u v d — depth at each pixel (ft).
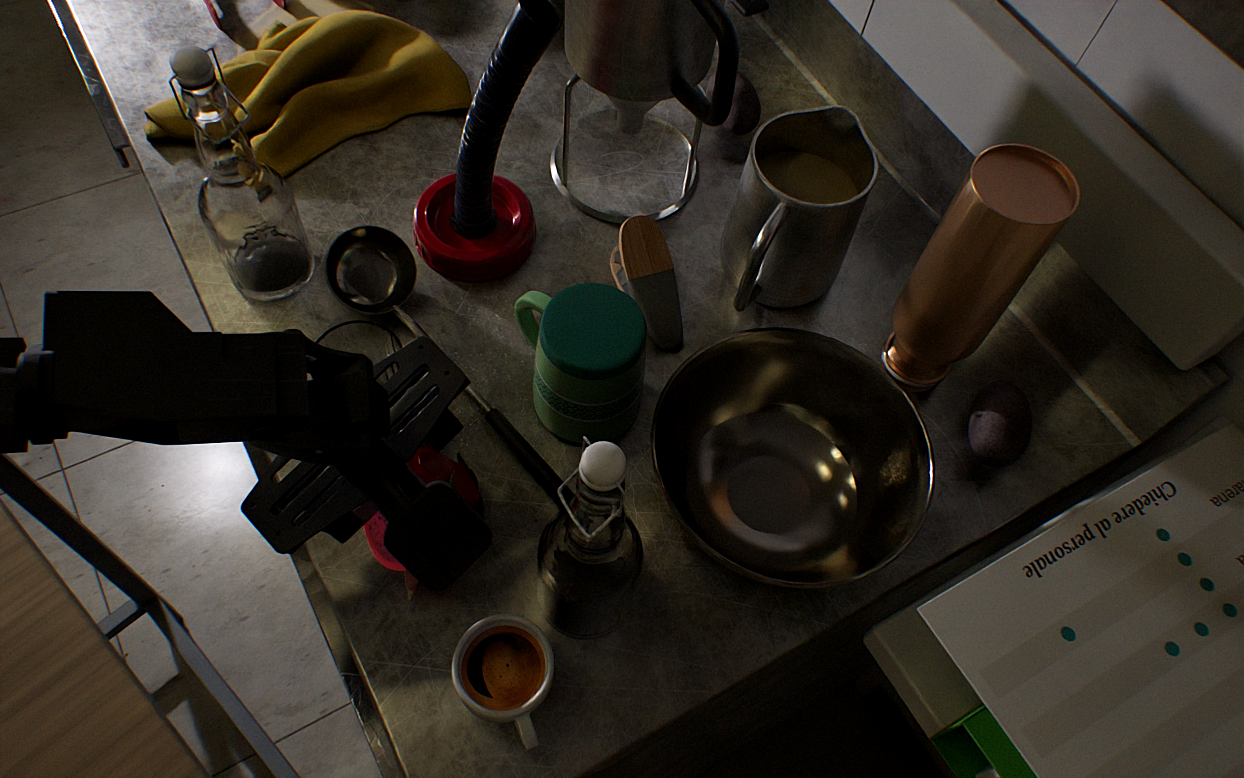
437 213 2.810
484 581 2.325
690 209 2.961
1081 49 2.417
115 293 1.485
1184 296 2.269
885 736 5.107
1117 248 2.379
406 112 3.055
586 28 2.398
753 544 2.396
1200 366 2.406
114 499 5.423
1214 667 2.055
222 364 1.499
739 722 3.238
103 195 6.463
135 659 5.007
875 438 2.443
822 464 2.517
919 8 2.638
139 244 6.291
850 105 3.163
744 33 3.378
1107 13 2.318
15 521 2.520
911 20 2.681
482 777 2.108
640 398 2.508
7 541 2.446
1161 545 2.186
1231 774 1.948
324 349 1.676
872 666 4.853
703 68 2.539
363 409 1.671
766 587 2.374
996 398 2.544
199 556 5.298
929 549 2.459
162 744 2.239
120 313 1.477
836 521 2.434
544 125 3.087
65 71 6.980
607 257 2.844
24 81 6.900
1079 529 2.190
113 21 3.158
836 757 5.034
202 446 5.622
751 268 2.455
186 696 4.936
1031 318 2.824
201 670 4.588
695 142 2.765
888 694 4.889
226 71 2.929
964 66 2.578
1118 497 2.238
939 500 2.531
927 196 3.008
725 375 2.476
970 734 1.955
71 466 5.504
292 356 1.549
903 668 2.204
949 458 2.596
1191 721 1.994
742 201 2.595
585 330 2.278
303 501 1.866
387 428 1.750
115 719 2.259
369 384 1.691
